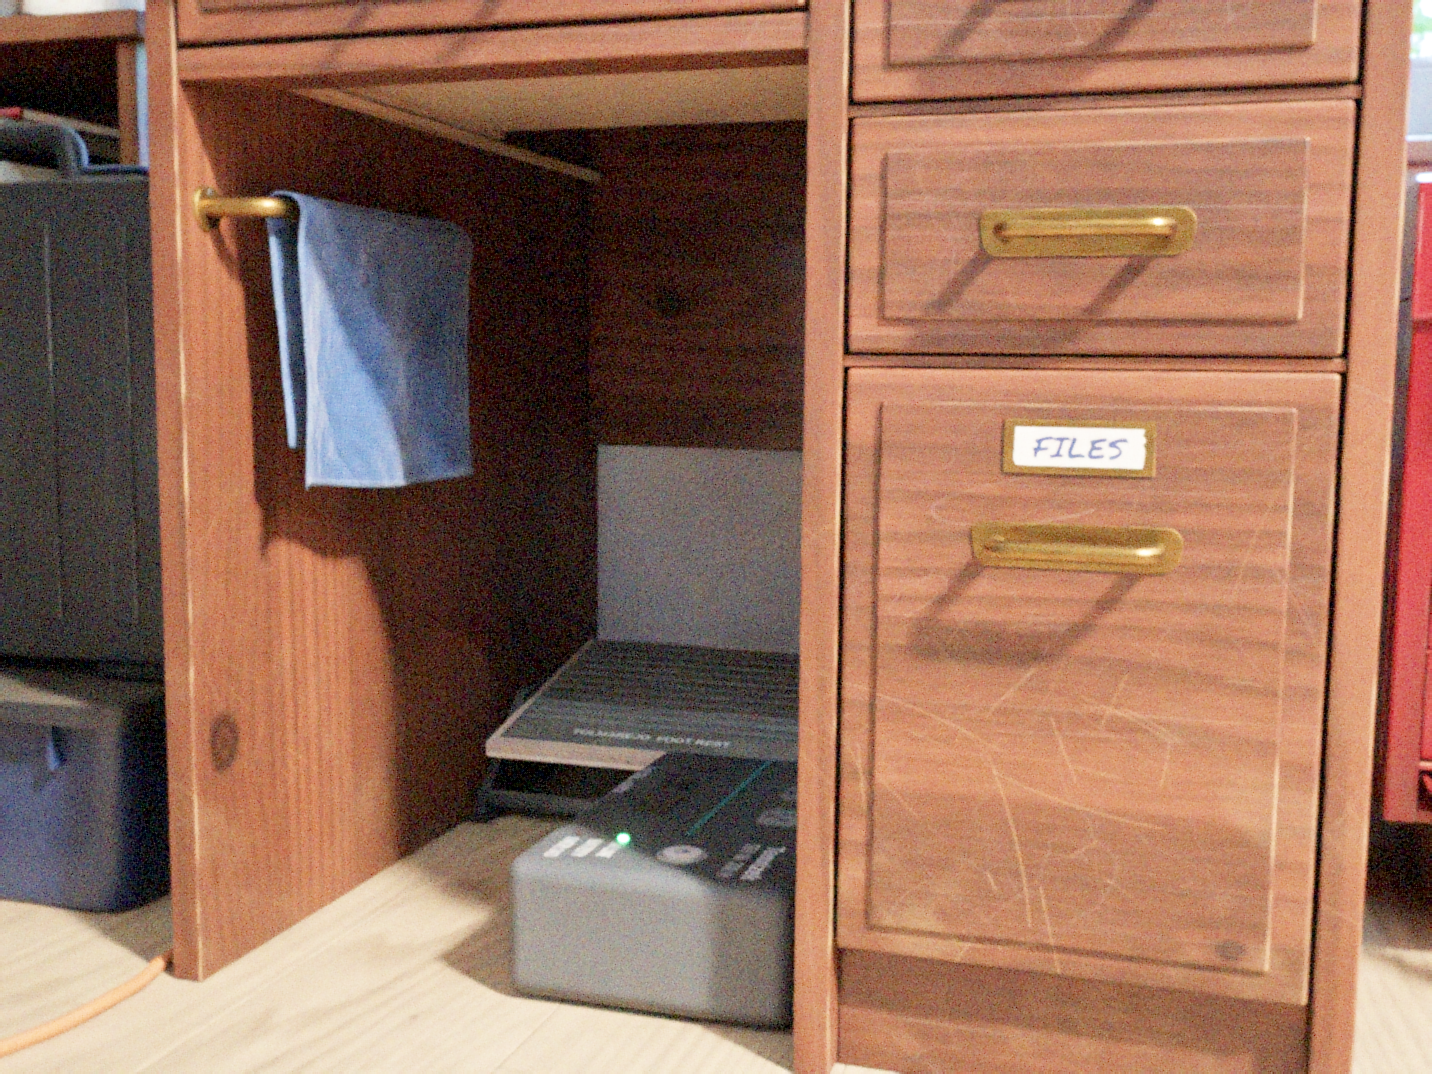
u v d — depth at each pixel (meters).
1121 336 0.730
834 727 0.796
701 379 1.438
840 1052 0.832
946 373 0.757
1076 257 0.730
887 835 0.788
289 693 1.010
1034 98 0.744
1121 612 0.741
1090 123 0.725
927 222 0.749
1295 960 0.736
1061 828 0.760
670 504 1.598
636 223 1.441
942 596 0.766
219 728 0.939
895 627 0.775
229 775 0.950
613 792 1.045
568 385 1.427
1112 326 0.731
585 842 0.934
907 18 0.742
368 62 0.838
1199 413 0.721
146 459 1.052
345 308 0.959
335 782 1.068
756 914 0.857
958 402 0.755
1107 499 0.737
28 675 1.099
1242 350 0.715
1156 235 0.693
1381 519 0.705
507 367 1.302
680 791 1.047
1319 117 0.695
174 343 0.890
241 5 0.850
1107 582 0.741
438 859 1.168
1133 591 0.738
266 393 0.970
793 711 1.265
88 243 1.047
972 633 0.764
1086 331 0.735
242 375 0.946
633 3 0.786
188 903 0.929
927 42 0.740
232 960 0.962
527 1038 0.863
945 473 0.759
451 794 1.237
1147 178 0.717
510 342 1.305
